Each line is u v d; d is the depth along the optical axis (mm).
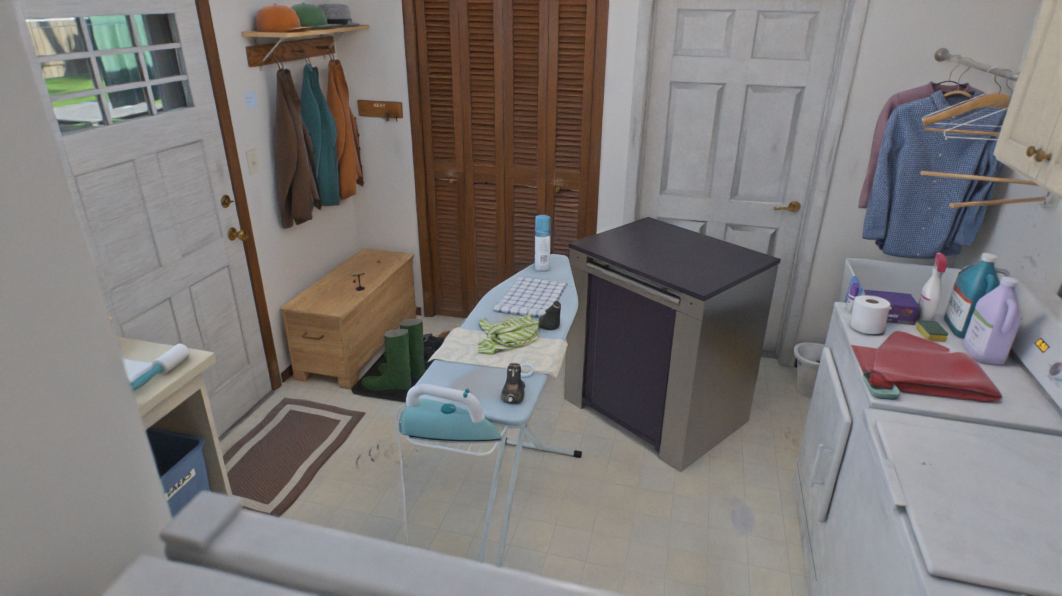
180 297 2749
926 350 2118
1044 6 1902
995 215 2920
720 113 3404
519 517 2660
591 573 2412
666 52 3340
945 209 2887
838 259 3432
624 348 2967
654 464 2966
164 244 2631
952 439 1685
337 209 3875
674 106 3444
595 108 3416
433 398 1884
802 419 3292
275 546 575
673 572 2421
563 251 3847
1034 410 1844
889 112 2900
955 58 2731
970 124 2720
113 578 631
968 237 2902
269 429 3151
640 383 2953
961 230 2900
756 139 3407
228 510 599
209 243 2881
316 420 3224
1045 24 1888
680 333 2687
